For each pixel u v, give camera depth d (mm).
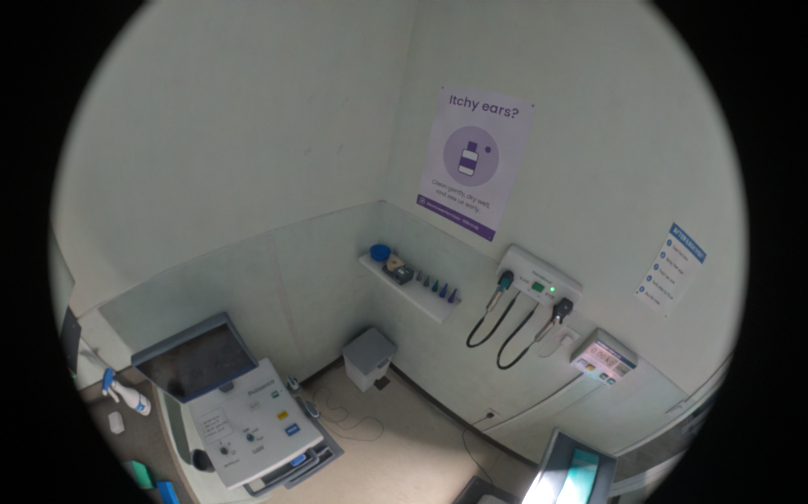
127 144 165
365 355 1200
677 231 235
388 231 1080
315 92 524
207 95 294
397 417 1236
